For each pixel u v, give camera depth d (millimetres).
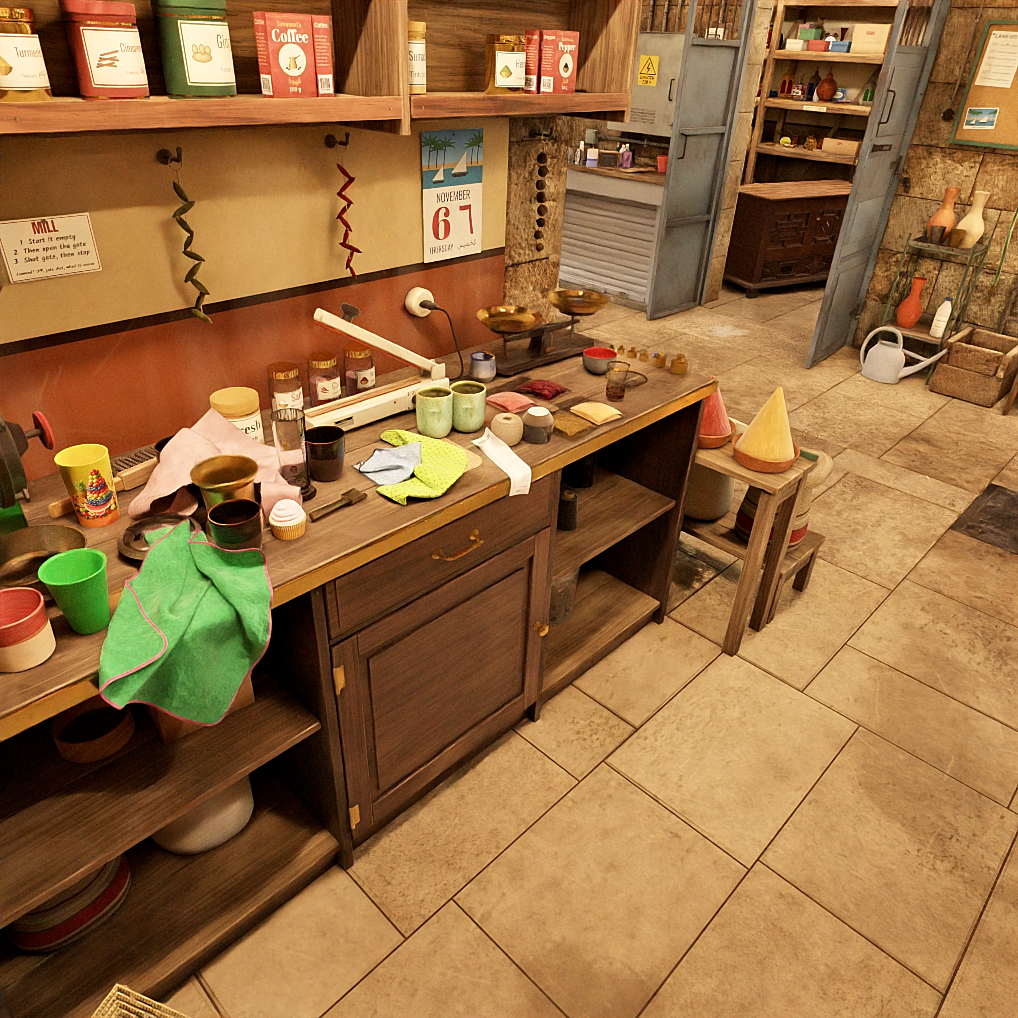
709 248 5369
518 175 2029
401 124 1459
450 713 1753
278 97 1313
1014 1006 1513
